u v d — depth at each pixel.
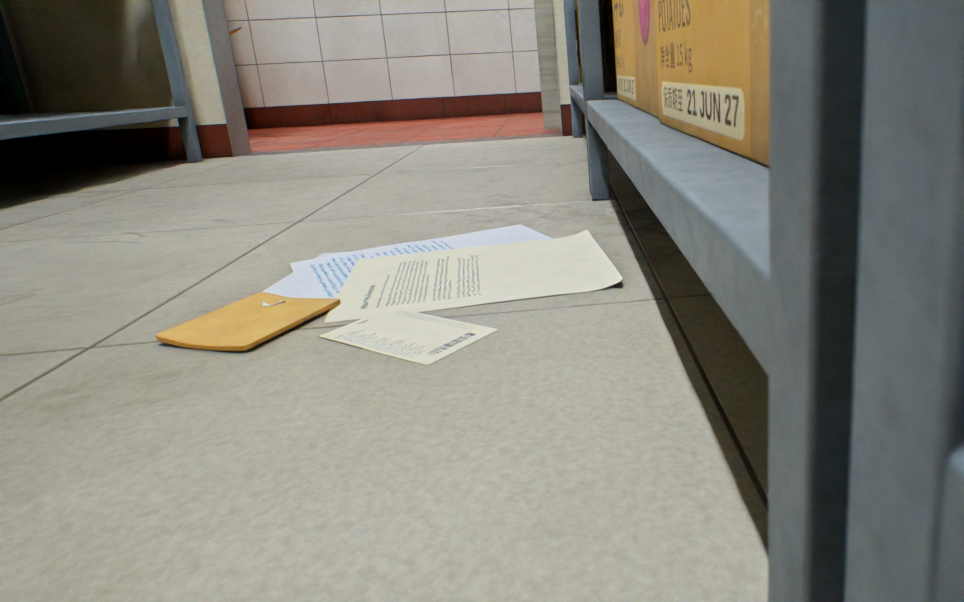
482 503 0.346
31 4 1.896
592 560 0.303
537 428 0.417
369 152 1.990
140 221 1.123
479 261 0.780
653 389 0.461
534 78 3.387
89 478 0.385
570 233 0.902
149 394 0.486
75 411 0.466
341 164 1.745
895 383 0.106
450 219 1.024
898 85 0.098
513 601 0.281
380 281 0.722
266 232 0.996
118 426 0.443
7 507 0.363
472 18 3.280
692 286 0.667
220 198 1.314
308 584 0.296
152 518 0.346
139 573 0.308
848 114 0.131
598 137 1.089
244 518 0.343
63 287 0.764
